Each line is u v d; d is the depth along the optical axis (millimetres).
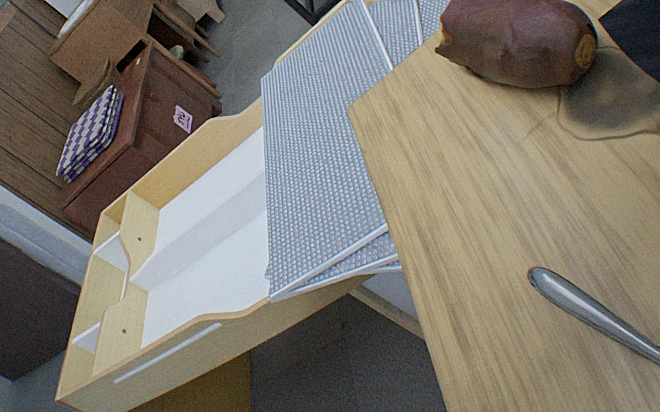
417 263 360
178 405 1152
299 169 819
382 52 846
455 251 342
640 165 269
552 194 309
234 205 1056
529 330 263
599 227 268
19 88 2451
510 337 269
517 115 373
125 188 2011
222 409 1227
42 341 2237
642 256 236
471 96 423
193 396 1201
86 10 2556
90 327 1151
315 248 676
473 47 396
